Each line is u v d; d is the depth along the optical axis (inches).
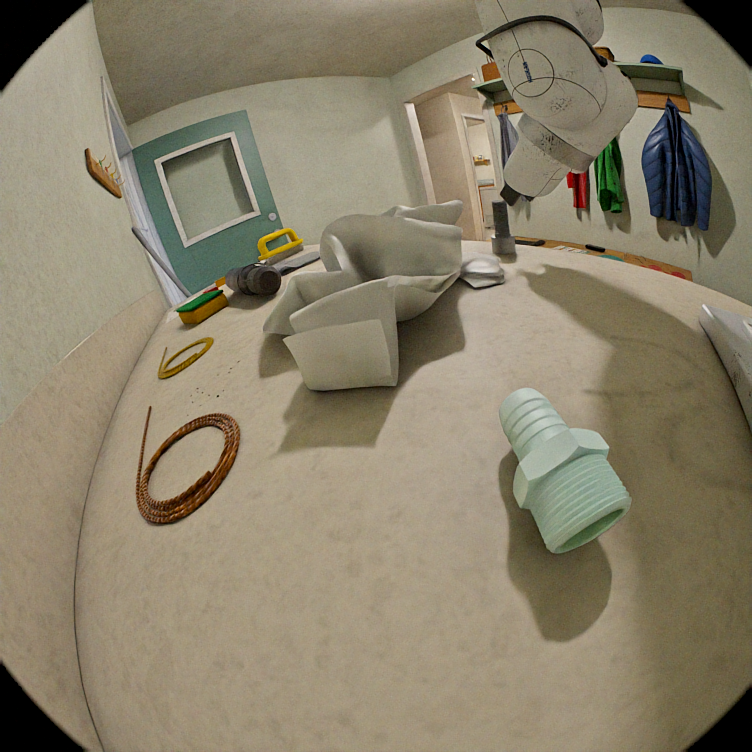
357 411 5.51
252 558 3.35
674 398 3.47
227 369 8.76
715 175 22.05
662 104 21.75
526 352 5.70
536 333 6.17
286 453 5.00
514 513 3.14
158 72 23.97
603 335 5.46
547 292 7.79
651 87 20.70
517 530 2.95
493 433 4.28
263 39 31.14
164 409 7.76
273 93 58.38
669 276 7.12
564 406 4.27
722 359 3.39
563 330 6.01
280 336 9.77
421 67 63.59
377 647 2.19
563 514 2.12
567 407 4.23
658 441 3.05
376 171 93.39
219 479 4.64
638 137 34.28
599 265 8.92
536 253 11.23
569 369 4.93
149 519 4.00
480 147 195.11
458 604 2.43
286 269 21.66
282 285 17.06
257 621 2.55
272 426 5.74
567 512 2.10
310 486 4.28
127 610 2.41
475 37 42.58
